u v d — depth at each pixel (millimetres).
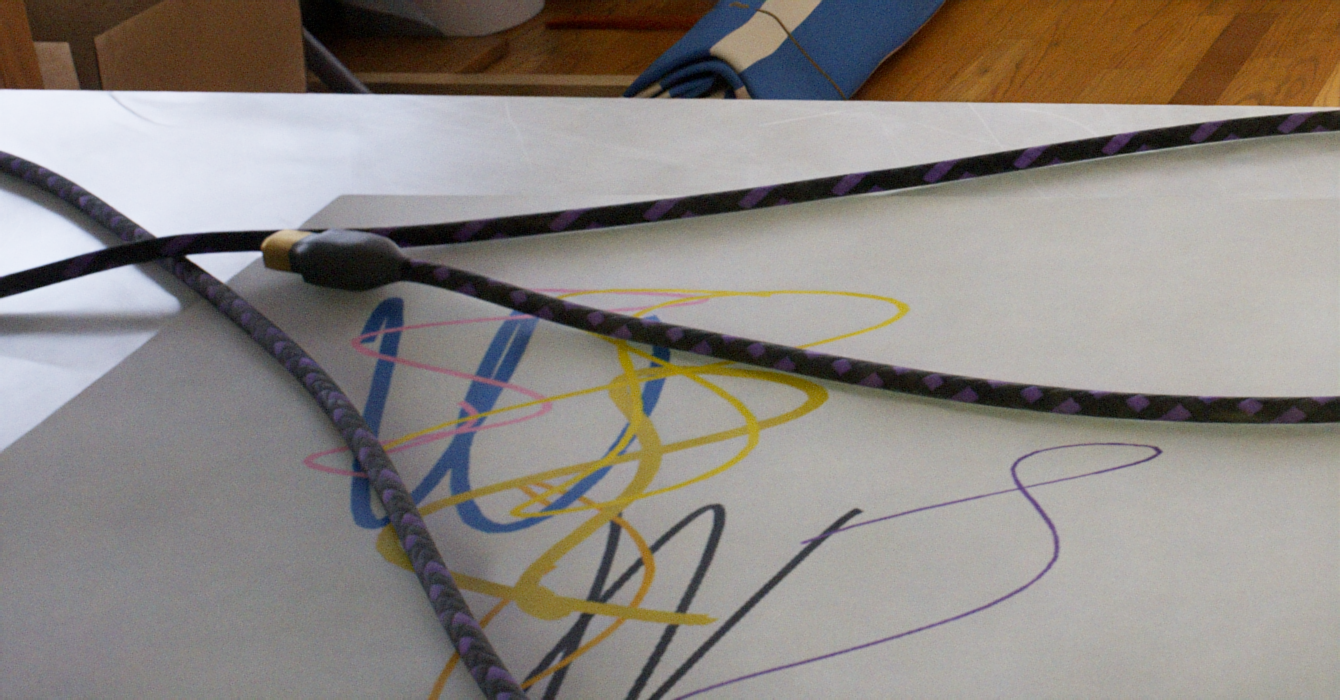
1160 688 330
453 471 399
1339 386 405
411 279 456
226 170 530
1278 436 391
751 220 484
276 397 428
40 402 433
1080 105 530
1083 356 421
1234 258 453
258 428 417
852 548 368
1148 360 418
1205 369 413
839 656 342
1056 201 483
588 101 553
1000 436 397
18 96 583
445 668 346
